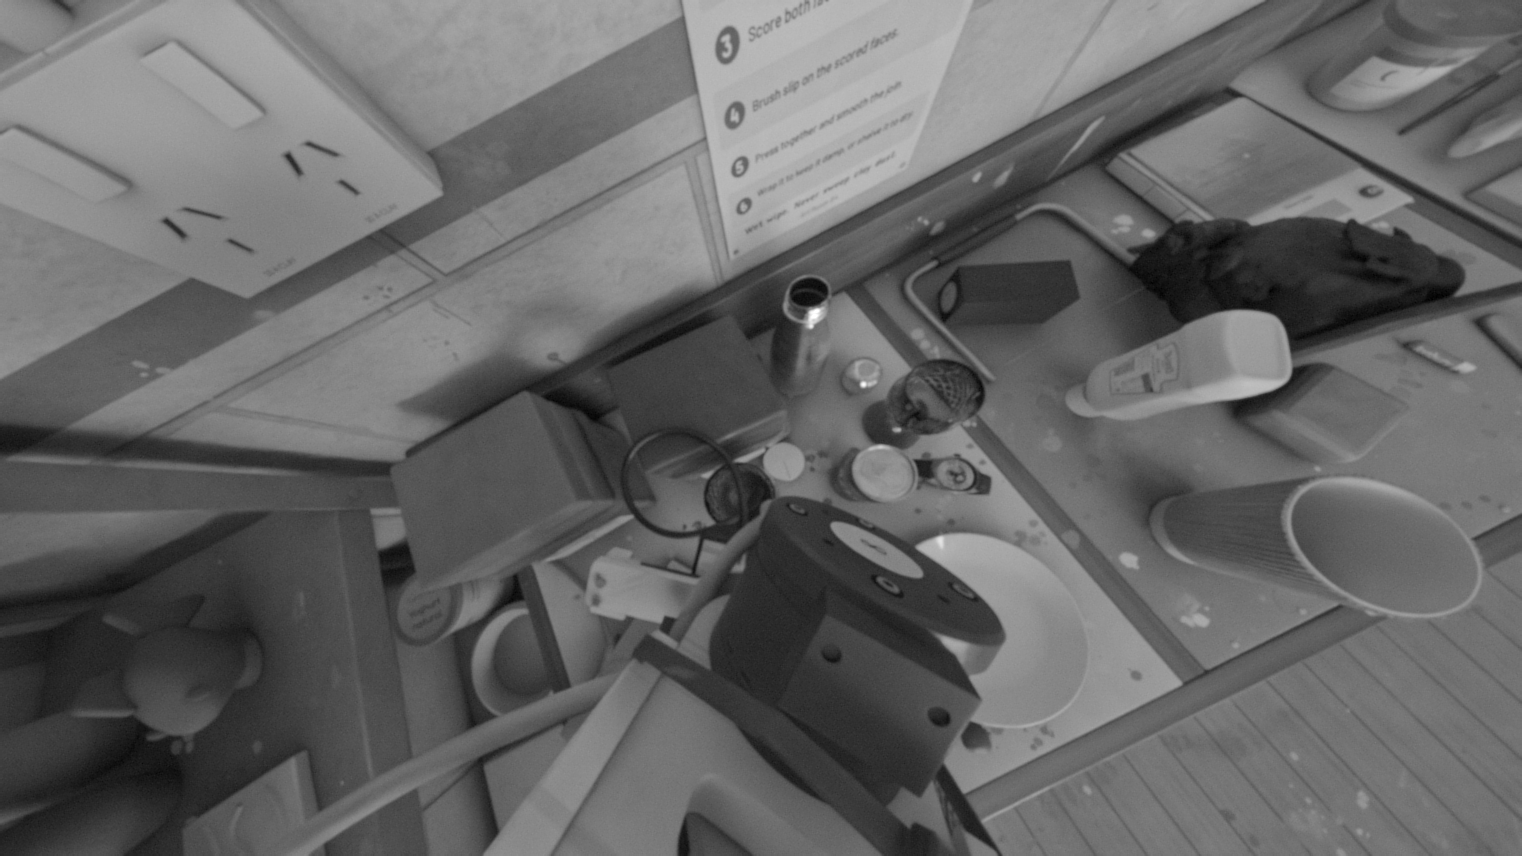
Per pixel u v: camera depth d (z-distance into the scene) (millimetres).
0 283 152
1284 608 314
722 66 200
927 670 51
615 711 62
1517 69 417
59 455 227
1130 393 319
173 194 132
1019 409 398
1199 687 309
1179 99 440
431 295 245
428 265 227
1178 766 804
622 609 180
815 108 249
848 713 54
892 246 439
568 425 324
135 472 226
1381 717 775
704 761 63
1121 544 347
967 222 475
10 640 314
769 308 437
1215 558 294
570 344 358
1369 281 264
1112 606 334
